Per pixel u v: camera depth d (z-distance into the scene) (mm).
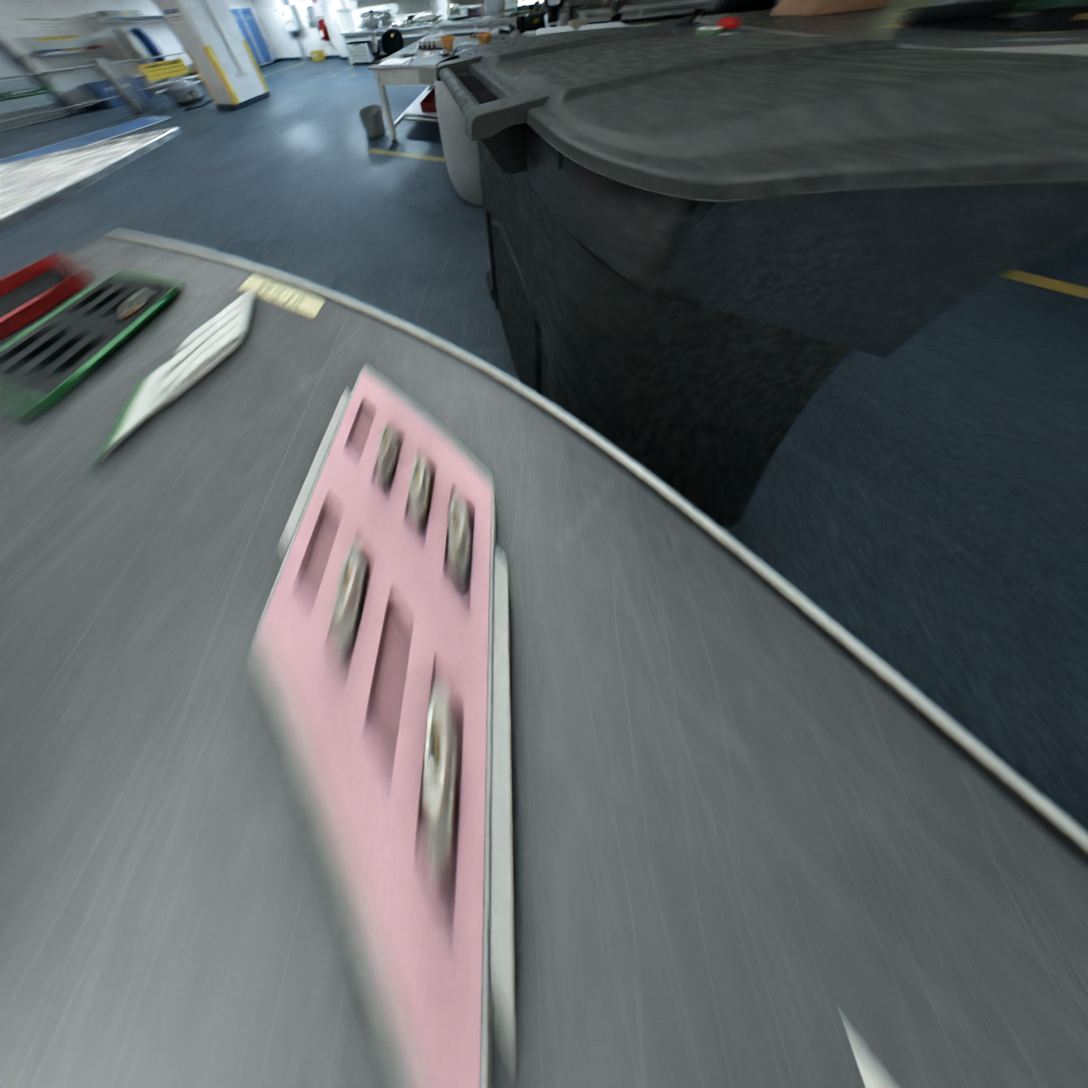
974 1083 211
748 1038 210
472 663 239
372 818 225
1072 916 229
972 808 238
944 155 264
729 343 437
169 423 374
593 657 248
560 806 229
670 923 218
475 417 318
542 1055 209
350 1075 213
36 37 4603
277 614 264
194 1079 220
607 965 215
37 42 4607
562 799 229
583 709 240
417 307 1080
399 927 213
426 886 216
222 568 295
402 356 365
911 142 279
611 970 214
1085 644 722
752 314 377
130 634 291
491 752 227
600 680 244
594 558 267
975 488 817
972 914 226
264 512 306
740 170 232
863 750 241
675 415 490
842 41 436
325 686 245
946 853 231
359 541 272
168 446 359
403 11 5584
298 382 367
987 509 800
